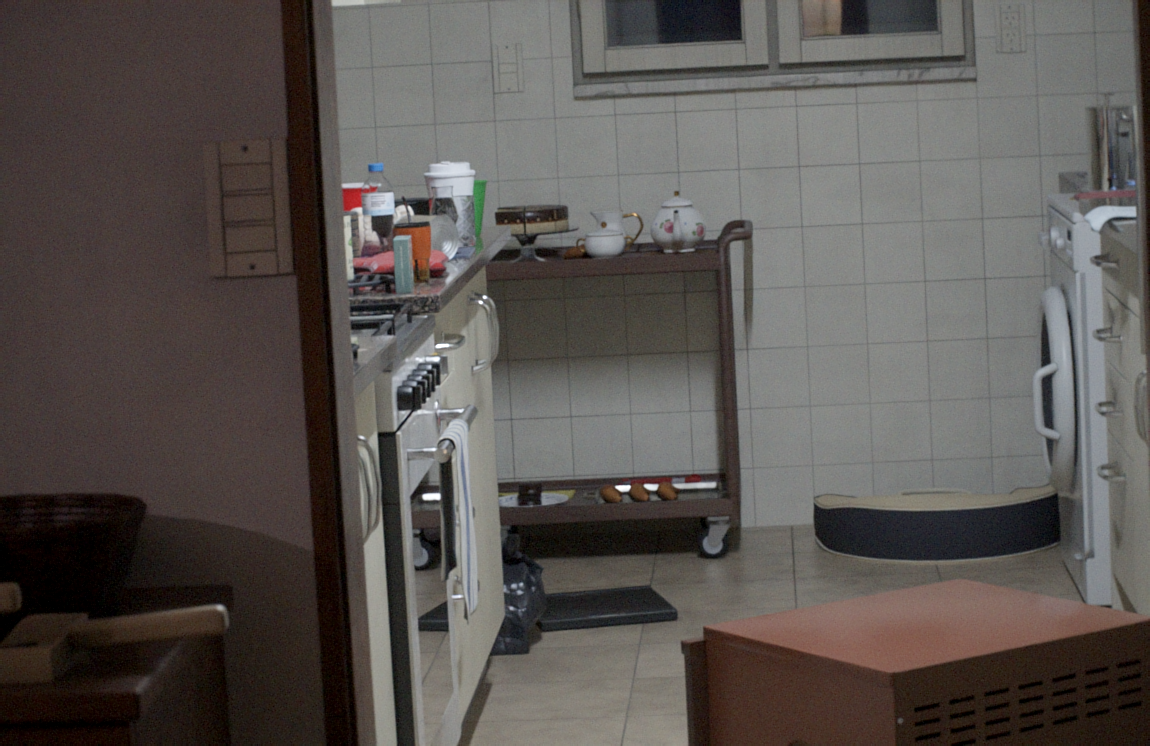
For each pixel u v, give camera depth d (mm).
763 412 7893
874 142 7797
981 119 7775
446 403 5266
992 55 7755
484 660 5715
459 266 5386
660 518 7482
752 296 7860
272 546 2796
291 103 2736
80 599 2602
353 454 2869
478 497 5747
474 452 5710
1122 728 4350
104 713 2354
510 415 7930
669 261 7407
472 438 5685
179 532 2799
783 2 7744
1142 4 2735
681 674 6261
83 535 2579
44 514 2743
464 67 7834
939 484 7888
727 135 7816
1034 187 7787
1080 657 4298
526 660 6473
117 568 2626
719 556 7511
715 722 4505
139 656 2478
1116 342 5938
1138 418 5370
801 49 7755
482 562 5765
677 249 7543
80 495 2739
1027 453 7866
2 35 2756
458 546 5353
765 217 7835
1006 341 7836
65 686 2378
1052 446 6970
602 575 7379
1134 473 5815
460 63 7834
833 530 7460
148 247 2770
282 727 2815
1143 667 4362
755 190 7828
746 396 7890
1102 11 7726
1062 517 7113
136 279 2774
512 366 7916
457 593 5301
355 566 2847
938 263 7823
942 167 7795
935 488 7739
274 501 2791
